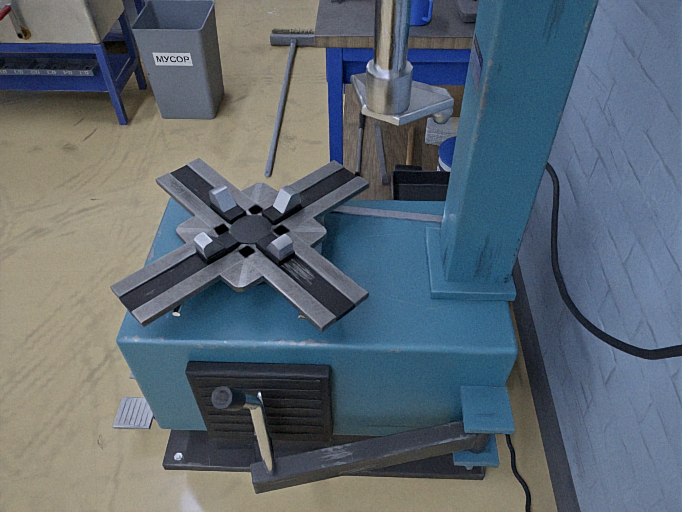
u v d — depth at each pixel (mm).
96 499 1469
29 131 2641
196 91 2585
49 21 2317
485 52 856
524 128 927
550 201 1549
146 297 1092
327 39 1424
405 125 2278
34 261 2061
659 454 968
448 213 1176
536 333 1644
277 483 1152
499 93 883
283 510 1447
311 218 1241
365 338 1139
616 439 1128
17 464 1535
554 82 866
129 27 2676
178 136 2606
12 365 1753
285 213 1235
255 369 1159
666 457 947
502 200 1040
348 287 1102
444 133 2132
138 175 2407
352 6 1535
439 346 1125
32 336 1829
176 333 1150
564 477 1401
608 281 1180
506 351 1120
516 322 1852
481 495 1471
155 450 1560
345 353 1139
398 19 652
